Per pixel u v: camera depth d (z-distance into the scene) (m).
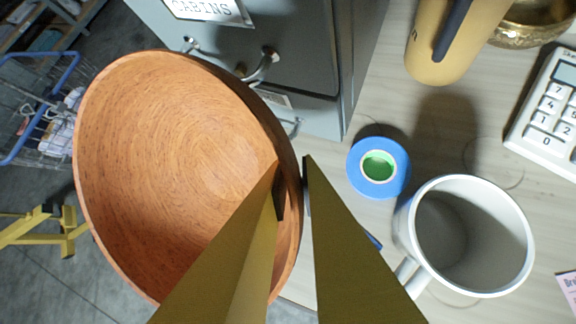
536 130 0.230
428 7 0.220
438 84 0.290
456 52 0.237
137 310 1.104
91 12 2.344
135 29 2.195
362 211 0.255
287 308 0.983
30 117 1.122
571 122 0.226
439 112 0.283
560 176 0.226
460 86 0.291
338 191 0.270
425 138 0.274
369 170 0.272
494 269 0.158
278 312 0.983
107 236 0.115
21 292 1.274
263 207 0.059
